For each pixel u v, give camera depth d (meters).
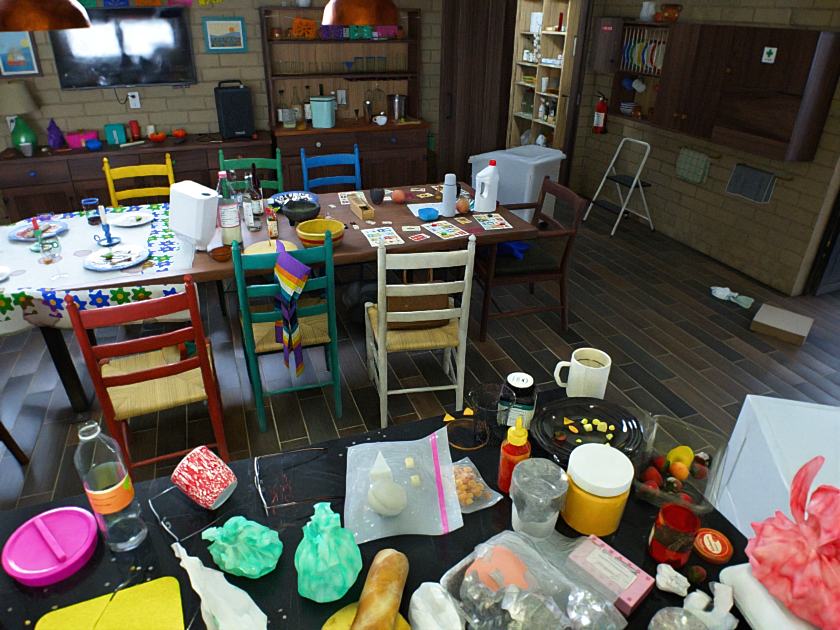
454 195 2.914
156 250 2.504
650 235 4.962
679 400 2.810
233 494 1.038
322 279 2.285
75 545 0.893
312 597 0.824
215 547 0.860
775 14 3.641
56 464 2.327
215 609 0.661
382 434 1.198
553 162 4.677
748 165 4.054
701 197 4.518
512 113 7.580
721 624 0.767
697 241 4.633
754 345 3.300
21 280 2.202
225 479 0.981
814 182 3.597
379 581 0.812
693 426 2.630
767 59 3.460
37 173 3.768
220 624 0.650
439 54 4.849
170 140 4.204
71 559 0.865
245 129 4.272
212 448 2.448
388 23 2.413
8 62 3.763
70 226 2.775
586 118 5.675
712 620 0.768
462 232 2.761
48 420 2.581
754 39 3.521
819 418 1.502
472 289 3.916
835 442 1.414
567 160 5.886
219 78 4.321
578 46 5.415
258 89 4.461
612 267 4.304
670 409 2.745
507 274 3.181
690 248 4.702
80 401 2.593
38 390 2.786
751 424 1.539
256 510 1.006
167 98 4.255
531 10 6.999
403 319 2.309
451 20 4.477
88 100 4.064
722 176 4.290
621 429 1.161
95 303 2.191
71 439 2.470
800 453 1.377
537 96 7.000
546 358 3.145
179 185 2.409
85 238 2.629
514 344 3.273
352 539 0.893
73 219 2.849
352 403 2.755
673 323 3.528
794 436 1.436
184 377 2.178
